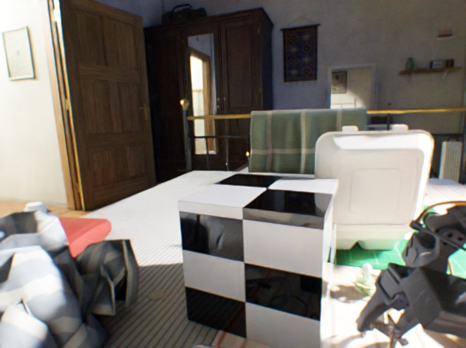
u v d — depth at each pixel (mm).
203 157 3457
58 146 2597
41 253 339
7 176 3072
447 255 284
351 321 388
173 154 3601
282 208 323
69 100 2454
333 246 435
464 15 2810
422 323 234
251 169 1575
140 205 985
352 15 3146
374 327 342
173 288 493
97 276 394
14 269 295
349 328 375
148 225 790
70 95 2449
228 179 489
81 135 2558
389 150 463
